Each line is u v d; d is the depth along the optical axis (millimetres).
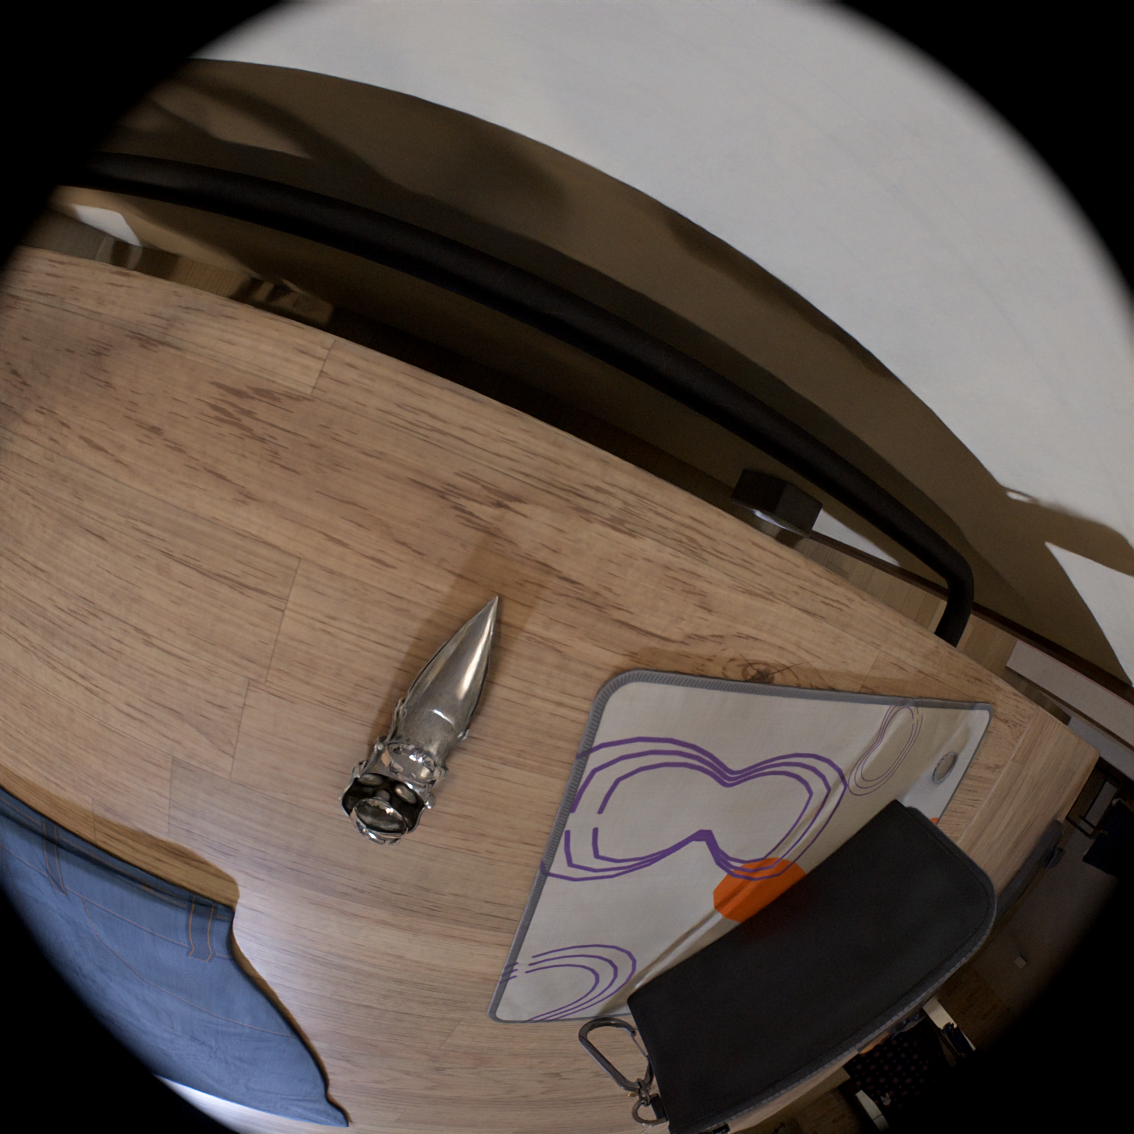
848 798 246
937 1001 3096
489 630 178
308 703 174
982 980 2795
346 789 178
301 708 174
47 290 110
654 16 72
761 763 222
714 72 86
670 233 189
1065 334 96
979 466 237
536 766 199
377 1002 227
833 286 165
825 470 272
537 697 191
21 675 143
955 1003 2888
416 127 162
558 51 96
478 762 194
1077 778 372
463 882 210
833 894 234
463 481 166
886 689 231
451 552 171
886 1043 1903
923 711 242
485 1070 270
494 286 215
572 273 291
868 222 116
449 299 502
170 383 135
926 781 263
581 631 188
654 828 219
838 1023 174
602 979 250
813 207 125
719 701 207
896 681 232
